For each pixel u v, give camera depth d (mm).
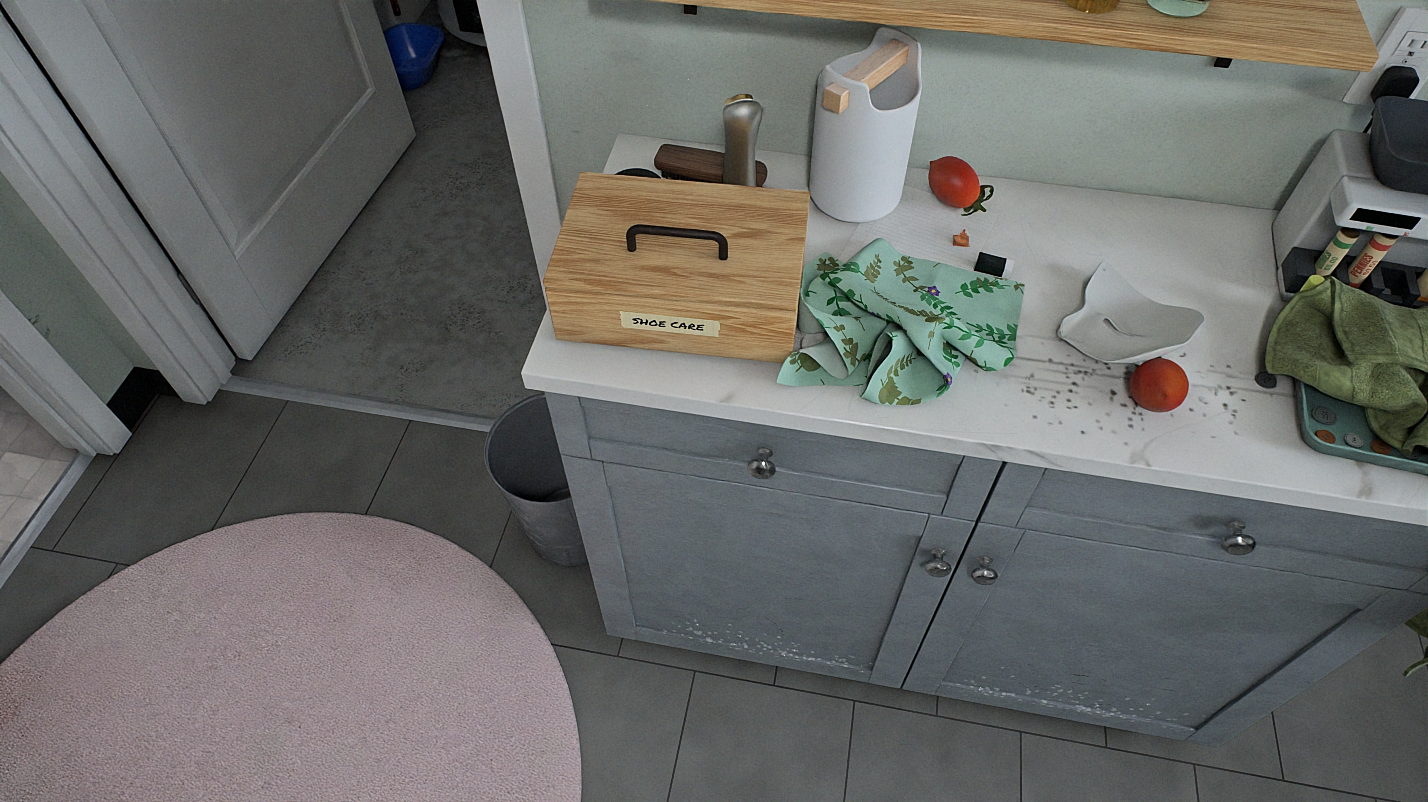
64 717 1686
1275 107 1070
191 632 1783
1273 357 989
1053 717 1684
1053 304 1081
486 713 1686
